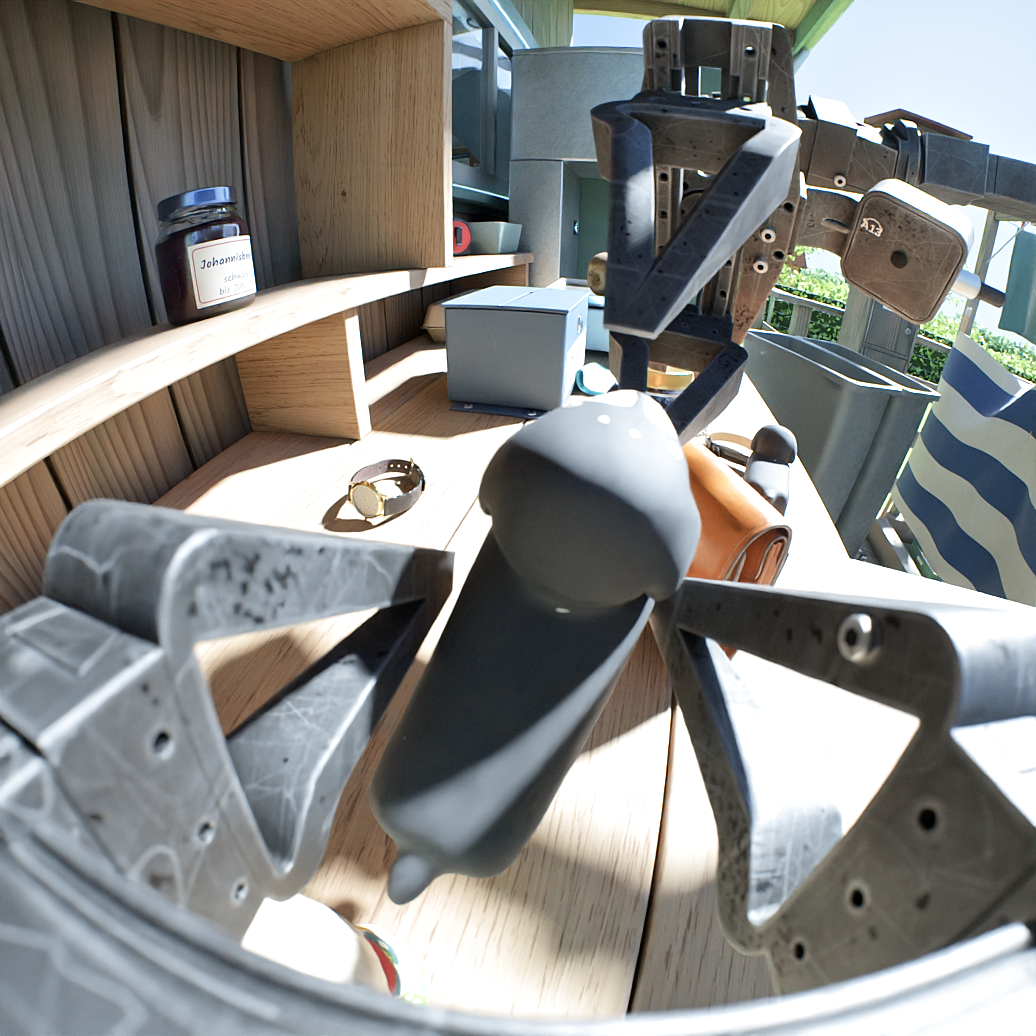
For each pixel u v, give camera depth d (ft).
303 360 1.248
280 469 1.232
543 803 0.236
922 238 0.316
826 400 3.102
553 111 2.192
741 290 0.515
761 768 0.175
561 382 1.460
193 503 1.087
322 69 0.972
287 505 1.077
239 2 0.535
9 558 0.673
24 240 0.521
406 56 0.922
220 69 0.777
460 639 0.264
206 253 0.721
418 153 1.144
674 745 0.587
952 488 3.804
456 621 0.271
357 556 0.184
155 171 0.778
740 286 0.510
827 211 0.394
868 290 0.433
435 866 0.221
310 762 0.167
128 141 0.656
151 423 1.085
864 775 0.494
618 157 0.251
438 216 1.274
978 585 3.281
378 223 1.327
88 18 0.372
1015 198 0.298
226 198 0.709
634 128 0.252
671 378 0.981
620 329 0.254
